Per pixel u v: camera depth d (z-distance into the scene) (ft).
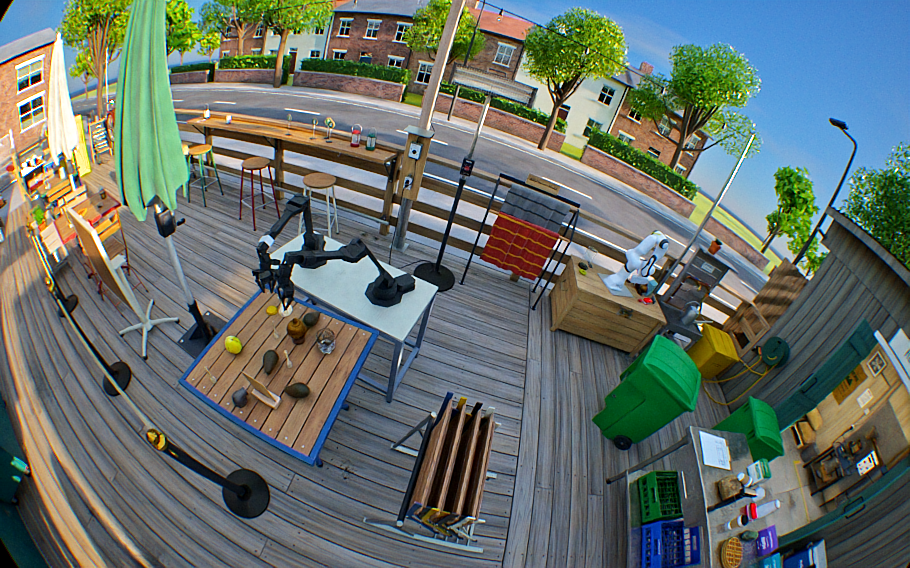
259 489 3.560
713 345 8.592
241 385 3.020
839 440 4.919
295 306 4.309
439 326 8.166
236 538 2.720
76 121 5.080
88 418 2.321
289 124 8.661
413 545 3.787
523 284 10.882
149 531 1.793
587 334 9.137
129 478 2.245
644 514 4.122
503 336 8.542
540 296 9.587
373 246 10.135
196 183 10.112
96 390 2.862
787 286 8.108
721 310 9.566
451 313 8.693
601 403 7.431
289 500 3.716
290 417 2.992
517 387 7.242
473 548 3.904
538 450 5.948
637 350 9.056
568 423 6.698
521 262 9.106
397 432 5.516
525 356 8.152
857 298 3.492
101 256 2.550
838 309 4.290
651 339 9.681
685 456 3.703
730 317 9.717
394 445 5.083
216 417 4.245
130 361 3.906
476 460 3.171
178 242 7.197
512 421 6.424
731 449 3.593
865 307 3.092
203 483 3.160
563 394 7.403
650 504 4.139
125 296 3.238
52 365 2.149
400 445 5.311
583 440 6.372
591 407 7.250
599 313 8.550
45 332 2.355
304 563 2.912
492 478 5.211
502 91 6.185
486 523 4.411
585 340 9.383
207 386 2.781
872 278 2.884
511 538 4.227
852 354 3.054
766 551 1.584
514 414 6.589
